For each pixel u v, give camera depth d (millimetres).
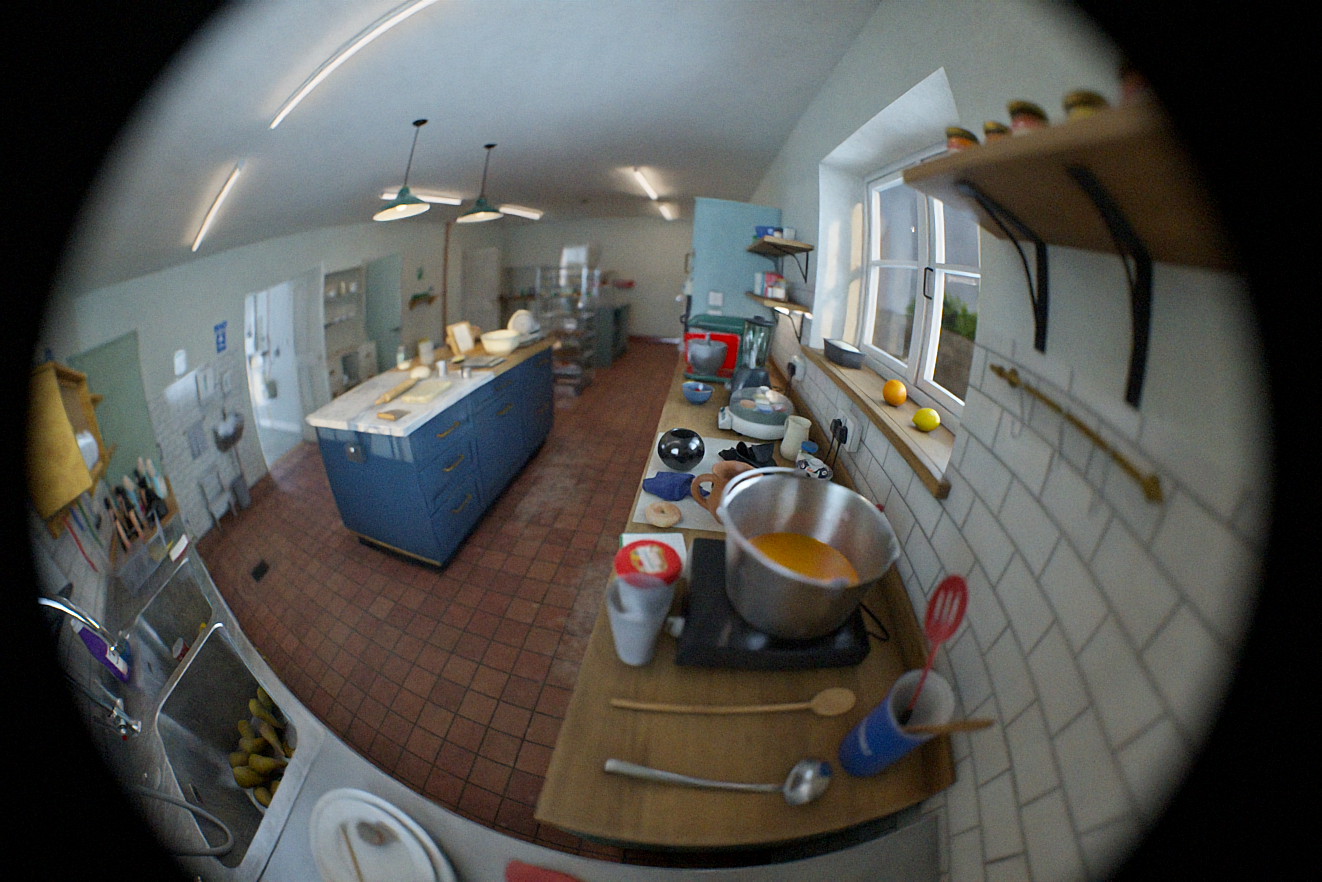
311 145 611
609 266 7105
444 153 1756
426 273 4915
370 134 916
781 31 468
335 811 134
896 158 802
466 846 209
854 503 665
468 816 688
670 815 324
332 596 1466
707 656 550
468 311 6313
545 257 7129
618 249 6922
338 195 1632
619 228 6713
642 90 1220
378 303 3701
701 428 1472
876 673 524
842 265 1432
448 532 1826
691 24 531
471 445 2002
